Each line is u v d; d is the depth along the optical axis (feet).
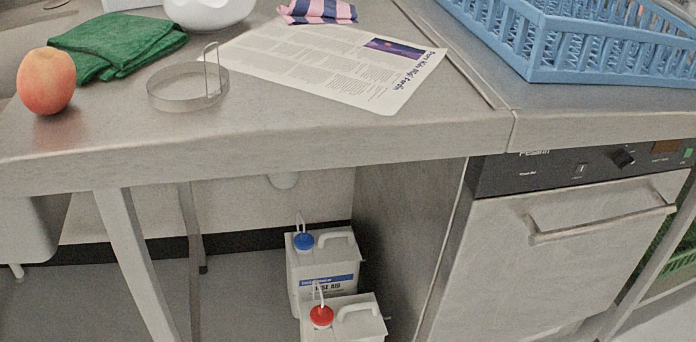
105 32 1.903
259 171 1.553
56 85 1.391
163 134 1.410
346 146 1.584
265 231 4.853
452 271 2.620
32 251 1.857
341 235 4.050
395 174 3.437
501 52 2.182
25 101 1.367
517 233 2.561
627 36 1.965
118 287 4.337
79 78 1.662
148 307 2.028
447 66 2.035
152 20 2.024
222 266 4.777
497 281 2.823
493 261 2.666
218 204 4.499
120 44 1.789
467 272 2.660
